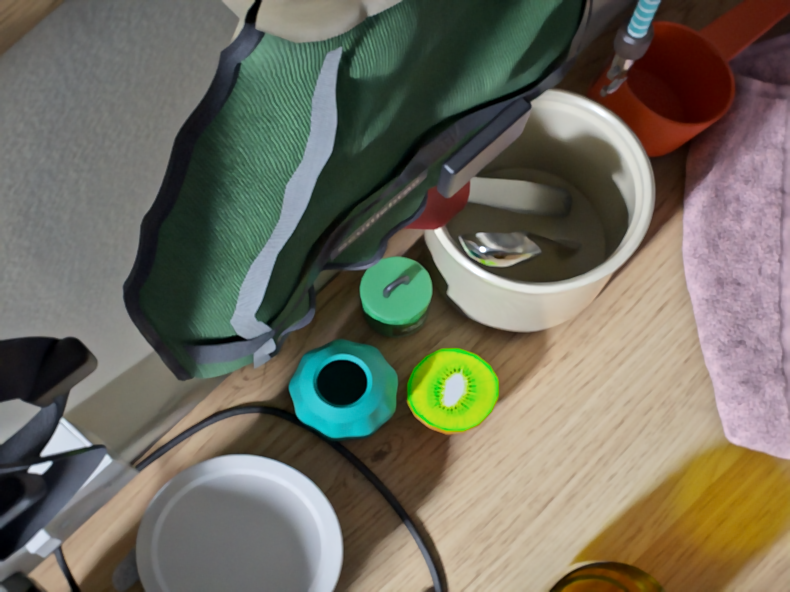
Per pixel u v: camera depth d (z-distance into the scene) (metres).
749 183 1.054
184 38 0.517
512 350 1.041
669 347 1.042
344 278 1.050
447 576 1.013
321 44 0.404
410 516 1.020
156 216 0.481
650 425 1.032
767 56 1.077
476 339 1.042
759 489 1.024
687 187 1.044
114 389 0.832
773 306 1.036
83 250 0.611
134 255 0.668
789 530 1.019
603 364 1.040
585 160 0.988
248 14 0.386
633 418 1.033
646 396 1.036
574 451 1.028
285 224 0.486
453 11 0.455
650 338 1.043
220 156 0.455
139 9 0.471
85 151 0.530
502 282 0.886
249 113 0.436
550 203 1.012
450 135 0.615
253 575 0.941
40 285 0.604
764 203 1.053
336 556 0.941
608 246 1.027
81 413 0.817
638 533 1.018
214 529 0.946
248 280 0.515
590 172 1.001
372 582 1.012
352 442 1.029
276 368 1.038
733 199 1.050
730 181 1.049
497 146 0.621
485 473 1.026
